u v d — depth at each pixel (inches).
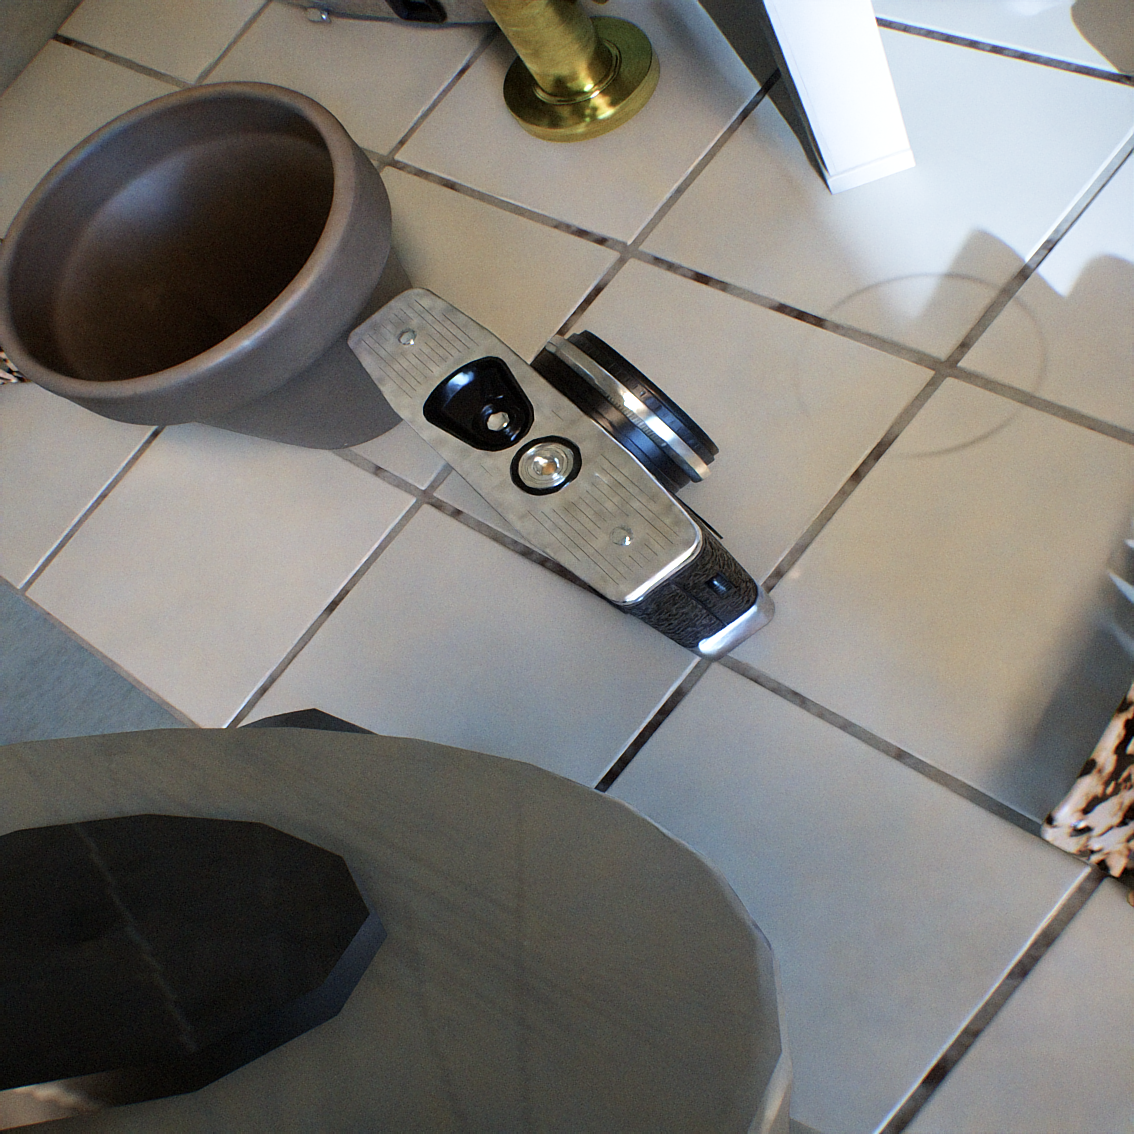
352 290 12.90
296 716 4.28
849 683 13.01
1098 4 14.64
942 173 14.63
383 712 14.91
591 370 11.69
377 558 15.74
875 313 14.33
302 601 15.90
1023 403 13.38
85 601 17.23
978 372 13.66
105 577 17.24
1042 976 11.45
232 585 16.39
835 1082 11.78
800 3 12.12
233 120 14.30
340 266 12.61
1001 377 13.54
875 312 14.34
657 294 15.51
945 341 13.90
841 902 12.30
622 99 16.33
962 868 12.00
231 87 13.82
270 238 15.92
